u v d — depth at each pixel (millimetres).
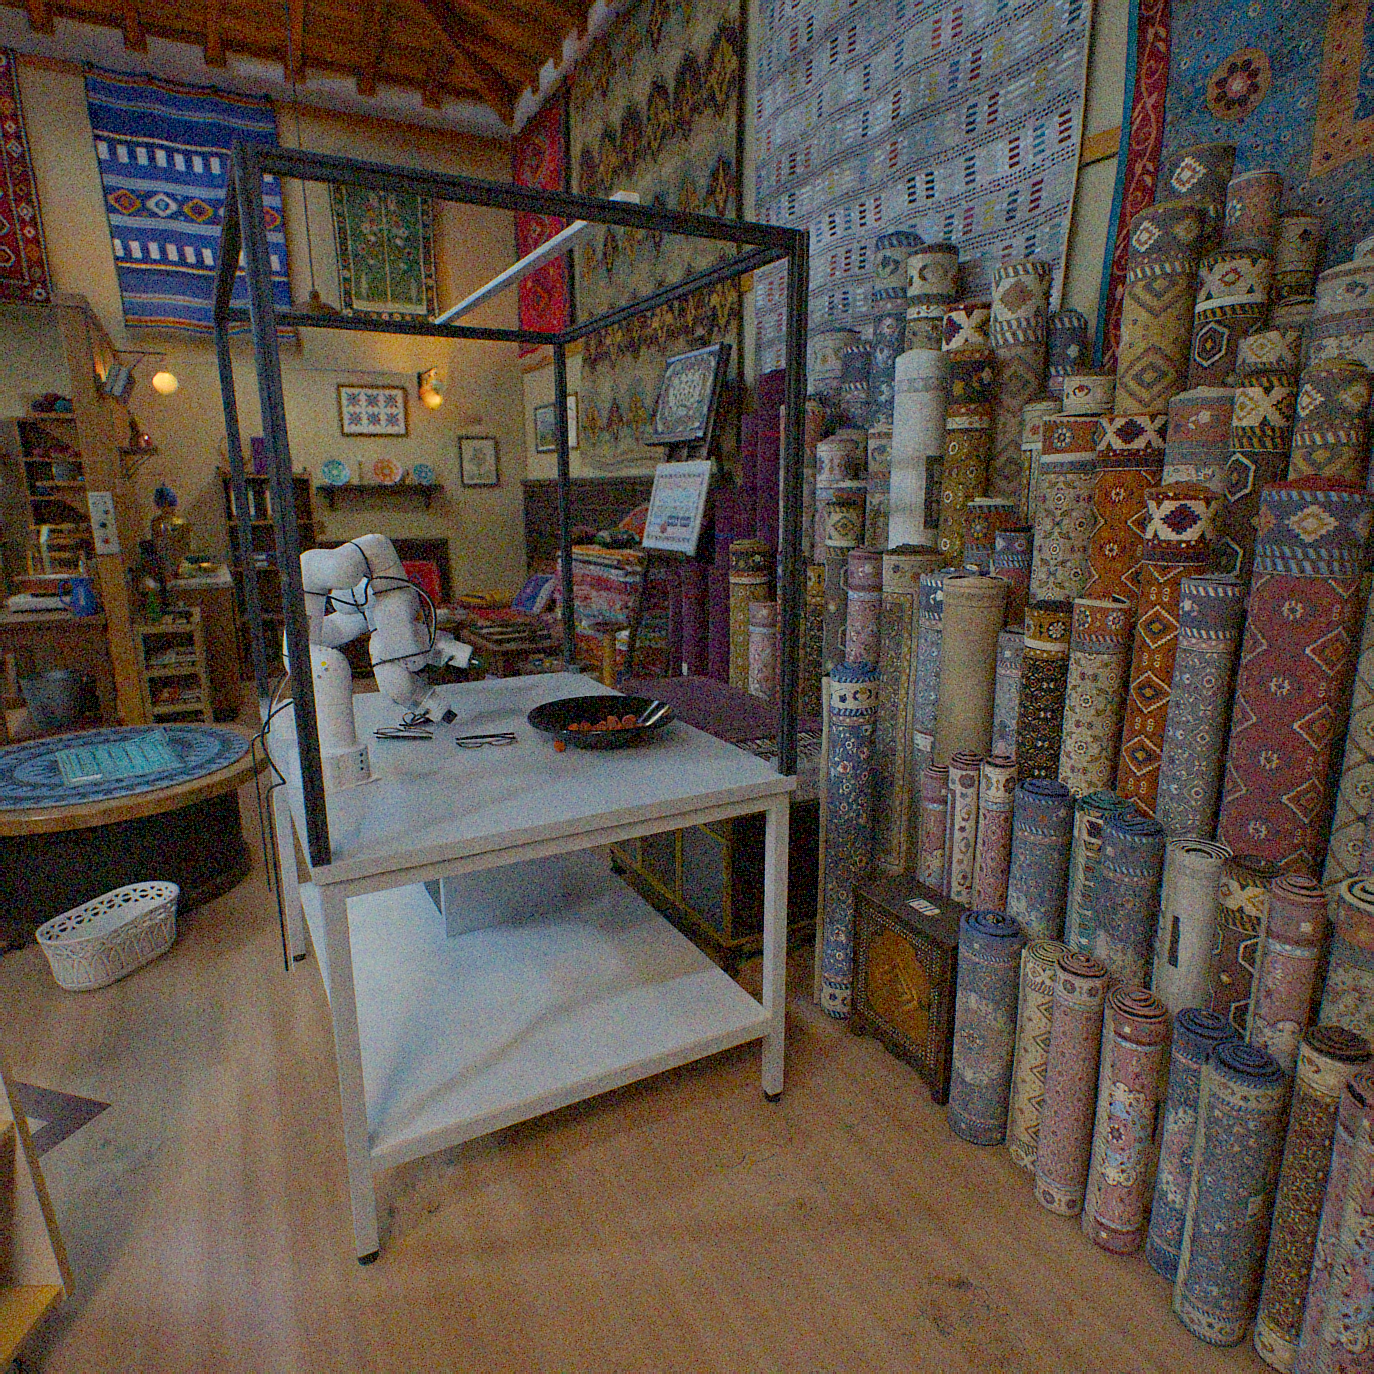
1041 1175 1742
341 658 1786
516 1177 1829
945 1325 1502
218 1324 1517
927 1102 2041
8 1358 1361
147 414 6275
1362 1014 1362
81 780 2852
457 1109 1690
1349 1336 1275
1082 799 1802
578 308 6244
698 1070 2157
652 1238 1678
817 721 2603
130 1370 1441
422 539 7258
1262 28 2199
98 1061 2216
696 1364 1439
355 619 2227
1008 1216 1724
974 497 2599
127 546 4905
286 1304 1552
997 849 2038
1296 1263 1377
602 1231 1695
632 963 2202
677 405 4276
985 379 2531
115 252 5974
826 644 2899
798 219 3895
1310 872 1609
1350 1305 1268
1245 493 1730
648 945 2288
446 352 7121
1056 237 2769
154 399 6277
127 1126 1989
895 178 3347
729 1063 2183
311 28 6070
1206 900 1581
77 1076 2160
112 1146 1929
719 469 4067
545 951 2262
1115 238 2586
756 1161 1863
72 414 4297
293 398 6679
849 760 2194
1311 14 2103
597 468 6261
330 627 2216
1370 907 1332
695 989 2086
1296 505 1478
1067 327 2592
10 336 5847
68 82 5738
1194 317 2147
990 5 2888
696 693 2965
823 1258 1632
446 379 7161
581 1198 1773
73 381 4242
